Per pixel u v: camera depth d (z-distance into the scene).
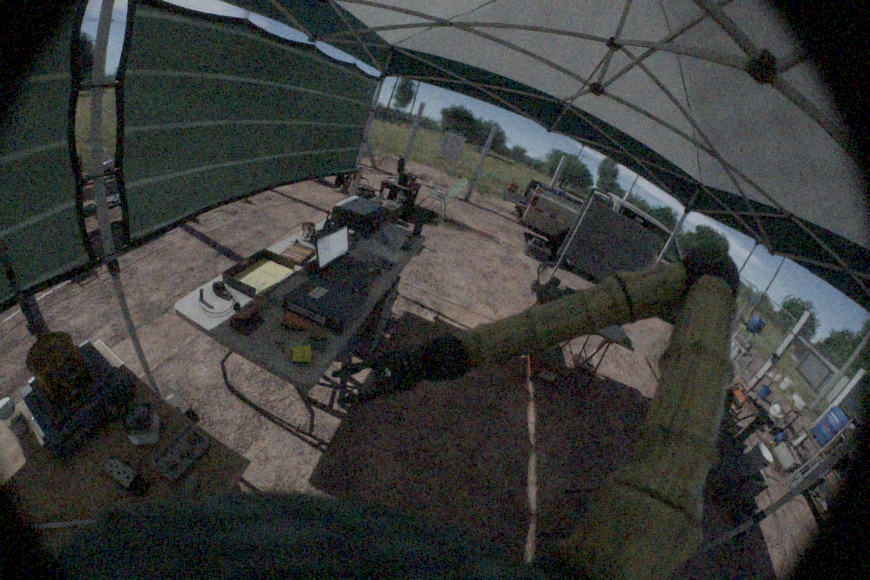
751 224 1.279
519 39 1.527
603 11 1.040
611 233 2.343
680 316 0.325
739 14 0.453
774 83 0.185
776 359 3.855
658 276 0.383
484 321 3.172
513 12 1.327
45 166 0.385
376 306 1.961
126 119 0.588
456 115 44.367
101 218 0.649
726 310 0.281
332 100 1.669
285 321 1.167
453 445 1.811
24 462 0.296
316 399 1.782
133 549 0.054
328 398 1.820
